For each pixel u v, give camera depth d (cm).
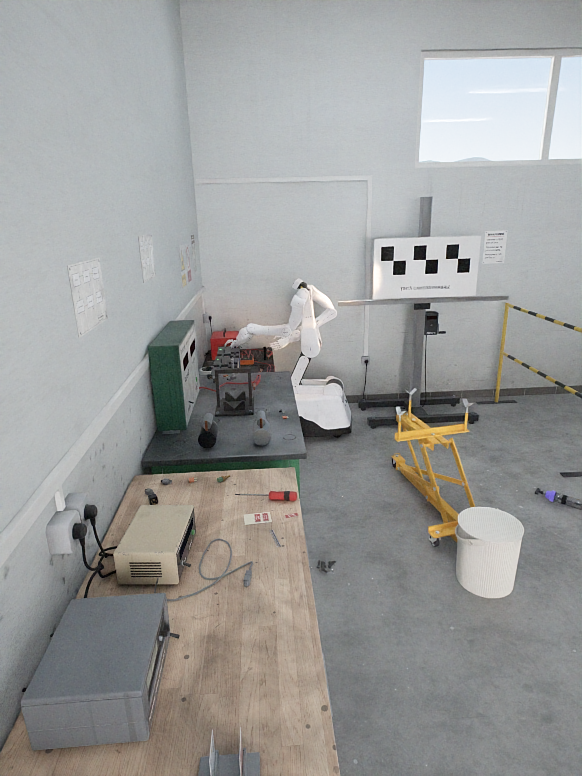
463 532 247.9
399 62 417.6
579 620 233.8
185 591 135.8
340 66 415.8
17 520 104.8
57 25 142.9
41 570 118.1
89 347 156.5
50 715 93.8
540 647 219.8
